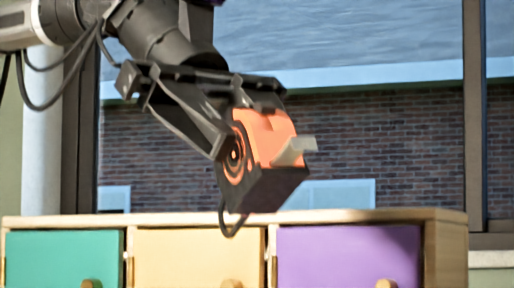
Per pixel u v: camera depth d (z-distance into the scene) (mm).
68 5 1253
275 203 1090
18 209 3282
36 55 3362
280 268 1350
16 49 1357
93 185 3411
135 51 1186
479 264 2807
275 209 1100
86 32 1229
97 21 1219
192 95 1107
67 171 3432
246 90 1157
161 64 1115
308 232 1341
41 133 3370
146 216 1436
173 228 1476
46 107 1277
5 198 3300
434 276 1293
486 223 3050
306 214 1357
